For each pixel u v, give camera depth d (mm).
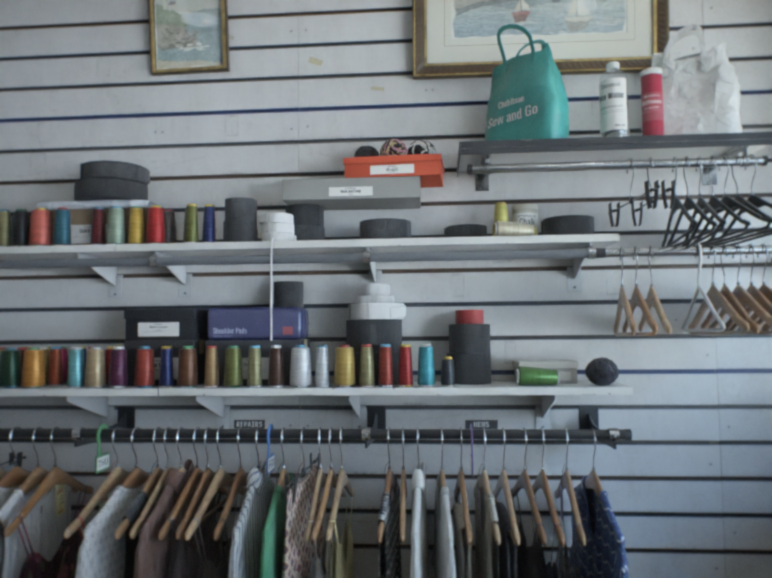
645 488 1909
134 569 1496
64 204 1933
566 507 1923
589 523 1683
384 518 1531
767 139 1685
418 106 2045
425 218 2007
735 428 1899
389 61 2046
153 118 2097
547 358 1953
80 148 2126
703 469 1899
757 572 1870
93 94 2118
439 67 2001
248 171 2061
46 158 2118
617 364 1936
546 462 1935
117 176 1902
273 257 1794
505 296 1974
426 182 1919
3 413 2078
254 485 1651
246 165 2063
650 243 1949
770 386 1898
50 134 2122
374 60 2050
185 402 2033
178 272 1996
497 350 1966
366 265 2013
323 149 2046
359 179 1849
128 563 1604
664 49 1843
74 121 2118
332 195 1851
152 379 1835
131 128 2101
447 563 1444
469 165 1767
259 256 1799
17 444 2069
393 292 2002
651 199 1723
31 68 2141
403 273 2002
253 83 2077
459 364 1843
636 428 1921
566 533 1919
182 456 2024
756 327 1489
